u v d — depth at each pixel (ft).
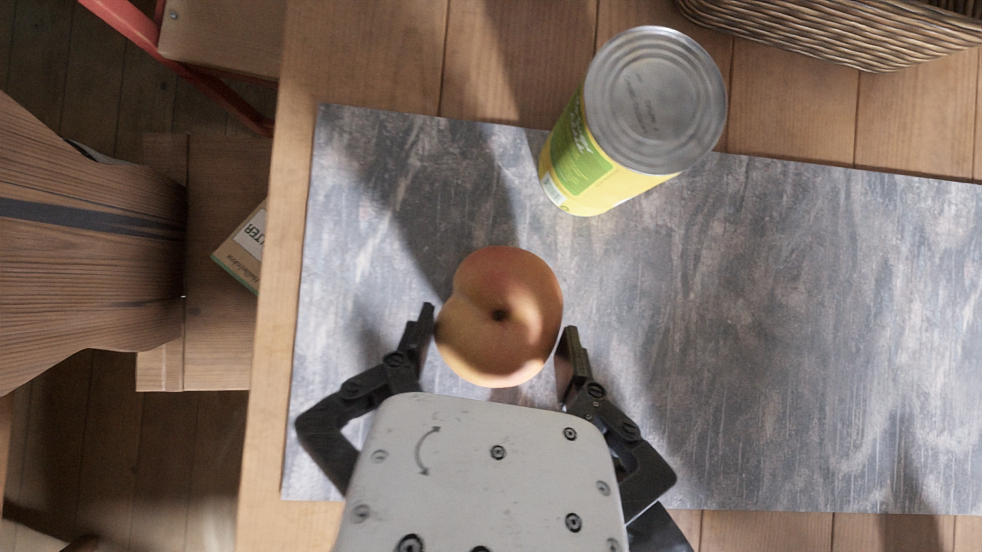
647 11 0.919
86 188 1.254
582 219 0.883
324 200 0.824
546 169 0.797
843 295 0.950
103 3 1.457
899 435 0.960
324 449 0.439
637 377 0.891
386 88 0.851
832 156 0.964
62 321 1.184
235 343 1.715
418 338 0.574
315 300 0.818
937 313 0.977
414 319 0.840
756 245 0.928
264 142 1.742
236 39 1.736
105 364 3.009
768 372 0.925
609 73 0.550
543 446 0.432
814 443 0.935
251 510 0.807
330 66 0.839
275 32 1.754
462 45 0.870
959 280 0.985
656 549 0.713
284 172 0.826
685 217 0.910
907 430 0.963
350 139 0.831
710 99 0.564
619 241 0.892
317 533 0.821
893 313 0.964
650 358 0.895
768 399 0.924
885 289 0.963
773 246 0.932
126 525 3.006
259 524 0.809
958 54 1.008
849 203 0.956
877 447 0.953
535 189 0.873
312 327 0.817
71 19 3.024
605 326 0.885
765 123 0.946
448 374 0.845
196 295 1.701
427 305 0.645
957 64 1.007
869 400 0.953
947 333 0.979
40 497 2.947
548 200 0.875
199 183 1.710
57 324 1.170
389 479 0.374
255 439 0.811
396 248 0.838
